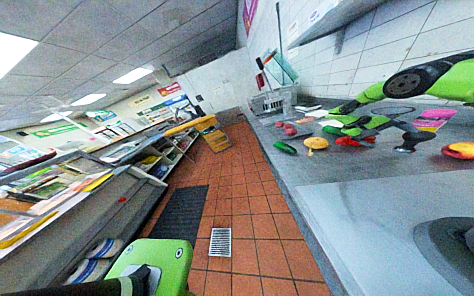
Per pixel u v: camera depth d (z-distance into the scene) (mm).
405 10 390
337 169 365
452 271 143
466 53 136
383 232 208
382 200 249
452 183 237
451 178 245
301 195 315
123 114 6036
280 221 878
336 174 351
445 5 324
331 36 661
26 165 862
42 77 2049
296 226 818
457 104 365
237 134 2867
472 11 295
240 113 3568
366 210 243
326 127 541
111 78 2983
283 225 848
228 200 1199
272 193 1110
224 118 3724
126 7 1372
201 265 792
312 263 644
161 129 2502
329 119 671
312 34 530
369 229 217
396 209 229
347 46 602
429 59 382
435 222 177
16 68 1674
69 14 1233
